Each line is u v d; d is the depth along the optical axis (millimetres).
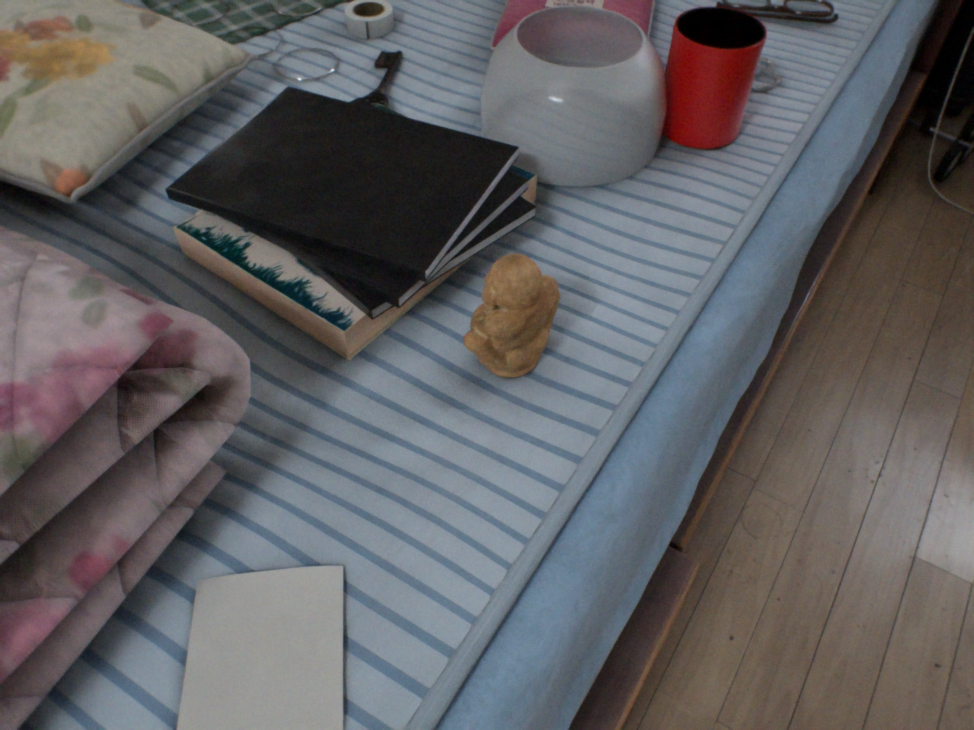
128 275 639
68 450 384
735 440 875
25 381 355
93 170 650
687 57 703
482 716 436
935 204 1587
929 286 1431
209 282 633
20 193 706
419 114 796
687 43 695
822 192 790
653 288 636
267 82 832
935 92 1612
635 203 706
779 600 1038
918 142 1728
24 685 398
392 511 500
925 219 1555
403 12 939
